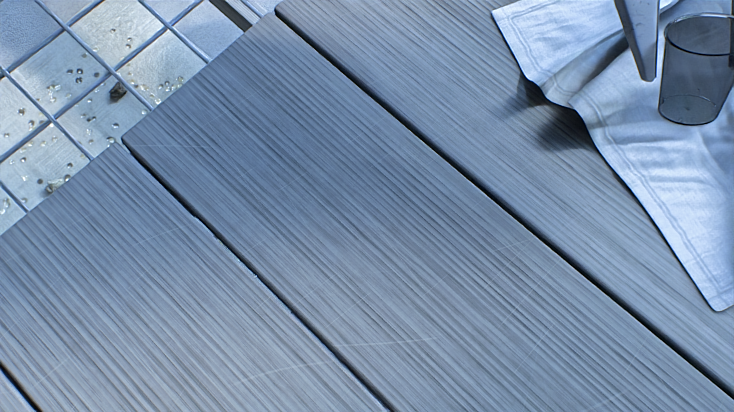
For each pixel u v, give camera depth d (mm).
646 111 433
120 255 428
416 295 414
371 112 456
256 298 416
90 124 1415
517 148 444
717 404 388
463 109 455
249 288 419
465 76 463
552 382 394
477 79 462
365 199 435
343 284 417
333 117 456
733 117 434
